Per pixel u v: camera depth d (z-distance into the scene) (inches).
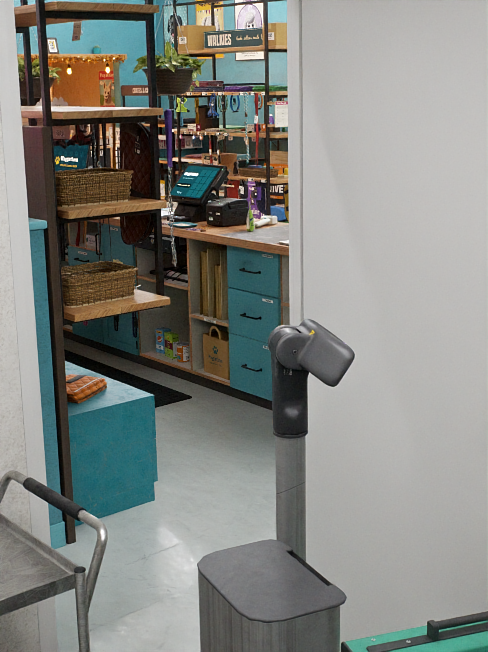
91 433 160.75
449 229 95.86
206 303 227.07
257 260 207.91
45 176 142.29
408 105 97.23
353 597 115.13
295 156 112.48
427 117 95.70
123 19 150.48
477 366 95.96
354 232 105.56
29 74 184.71
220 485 177.05
